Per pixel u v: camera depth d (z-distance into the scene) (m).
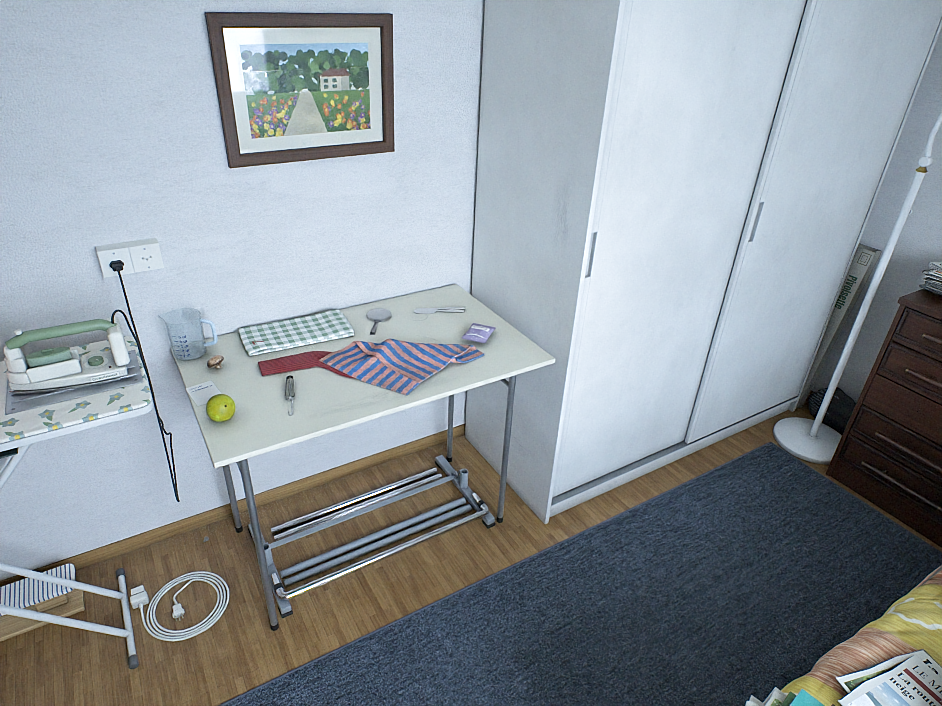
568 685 1.768
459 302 2.179
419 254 2.184
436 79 1.919
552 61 1.670
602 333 1.994
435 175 2.072
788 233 2.239
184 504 2.161
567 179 1.730
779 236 2.218
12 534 1.894
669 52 1.605
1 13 1.345
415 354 1.836
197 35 1.547
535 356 1.882
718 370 2.433
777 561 2.177
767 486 2.505
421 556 2.151
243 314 1.950
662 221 1.893
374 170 1.953
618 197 1.751
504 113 1.911
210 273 1.837
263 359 1.817
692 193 1.905
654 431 2.441
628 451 2.410
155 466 2.036
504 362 1.847
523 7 1.719
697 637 1.912
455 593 2.020
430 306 2.146
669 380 2.327
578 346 1.962
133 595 1.940
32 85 1.428
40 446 1.815
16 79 1.408
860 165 2.277
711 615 1.981
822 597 2.054
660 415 2.409
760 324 2.435
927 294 2.186
